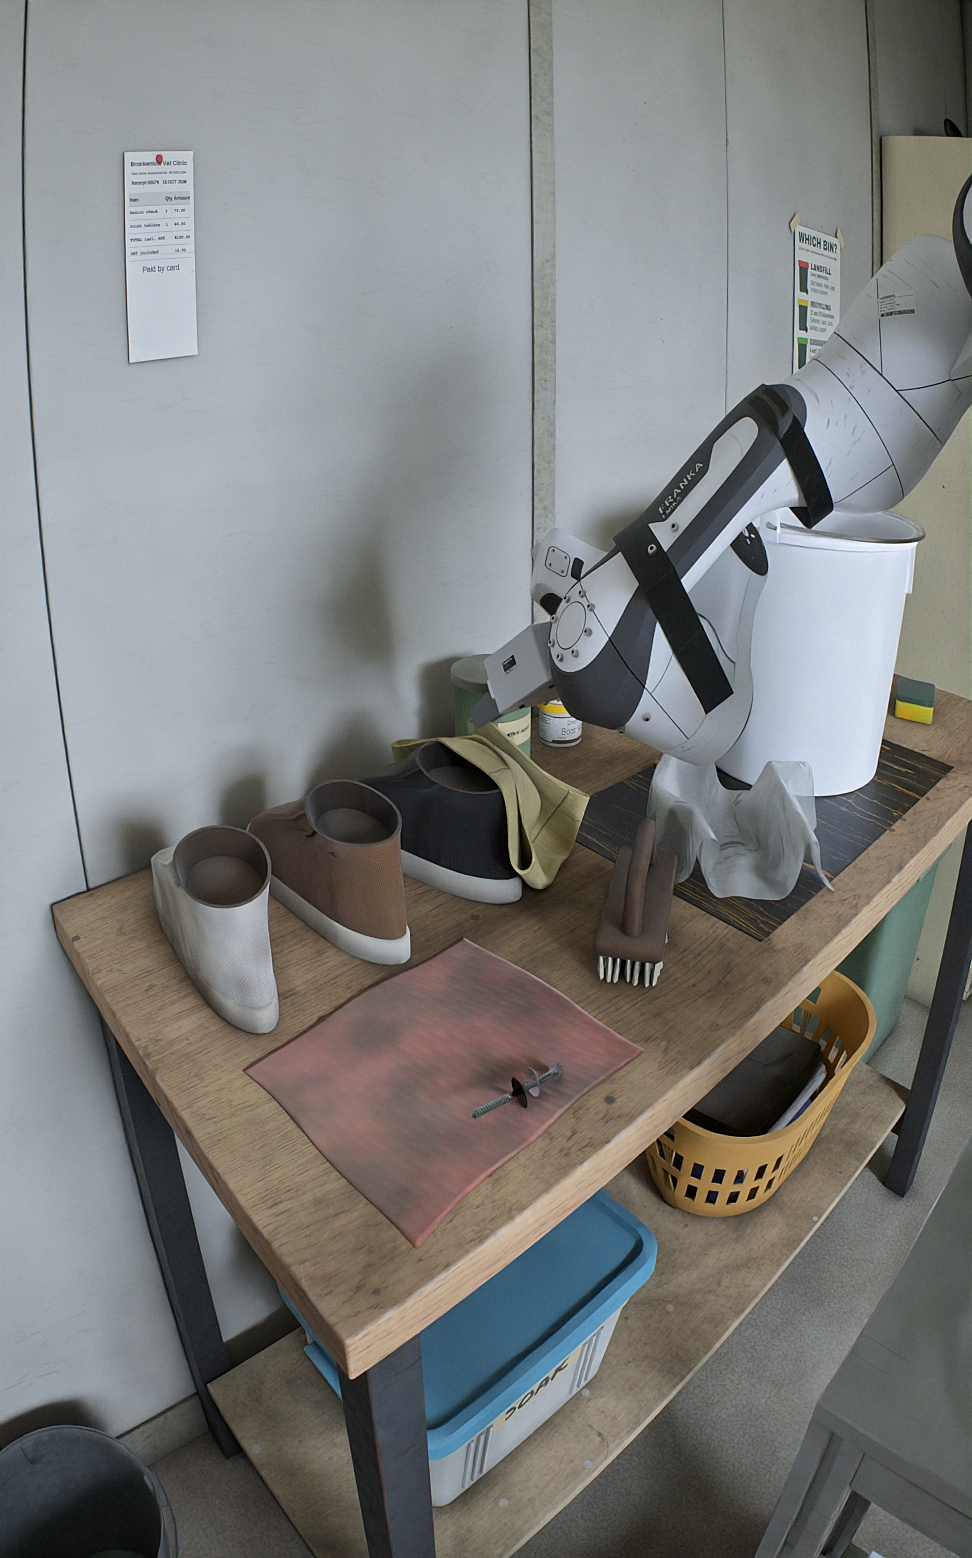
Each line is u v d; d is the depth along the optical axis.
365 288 1.022
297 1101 0.689
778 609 1.058
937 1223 0.539
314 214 0.952
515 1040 0.753
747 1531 1.095
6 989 0.920
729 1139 1.271
